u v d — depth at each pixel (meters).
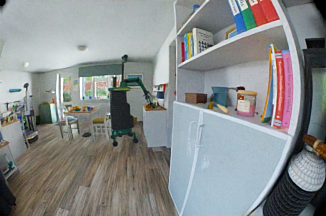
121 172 1.363
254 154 0.208
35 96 2.691
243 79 0.487
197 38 0.561
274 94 0.186
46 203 0.427
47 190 0.603
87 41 1.695
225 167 0.315
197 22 0.540
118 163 1.569
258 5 0.124
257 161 0.193
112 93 2.001
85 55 2.463
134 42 2.132
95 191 0.922
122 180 1.204
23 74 1.751
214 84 0.757
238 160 0.263
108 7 0.879
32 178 0.602
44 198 0.469
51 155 1.313
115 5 0.872
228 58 0.459
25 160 0.806
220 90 0.525
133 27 1.497
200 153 0.490
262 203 0.142
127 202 0.865
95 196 0.848
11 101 1.261
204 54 0.466
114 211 0.716
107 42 1.955
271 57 0.174
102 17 1.064
